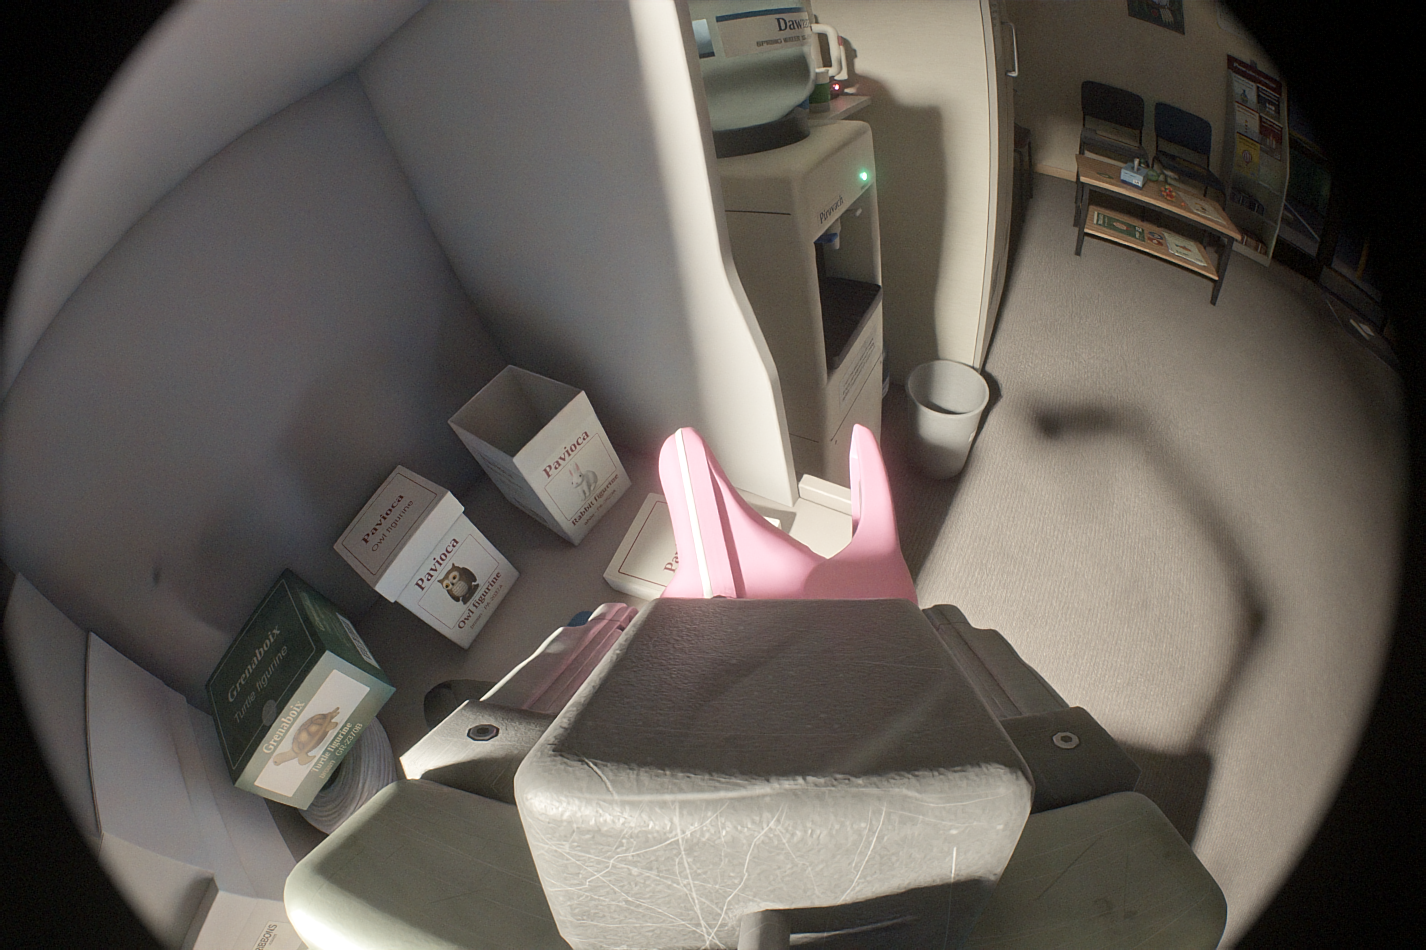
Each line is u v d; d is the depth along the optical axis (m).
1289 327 1.239
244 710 0.293
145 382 0.278
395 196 0.456
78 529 0.222
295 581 0.386
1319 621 0.594
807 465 0.970
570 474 0.538
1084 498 1.149
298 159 0.339
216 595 0.395
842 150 0.598
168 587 0.336
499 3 0.228
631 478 0.635
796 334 0.734
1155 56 1.328
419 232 0.502
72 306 0.170
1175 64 1.256
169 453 0.321
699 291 0.381
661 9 0.202
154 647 0.317
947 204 1.028
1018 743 0.051
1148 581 0.944
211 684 0.318
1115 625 0.916
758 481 0.548
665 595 0.148
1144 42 1.306
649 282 0.403
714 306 0.385
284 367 0.421
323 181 0.376
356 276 0.458
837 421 0.891
